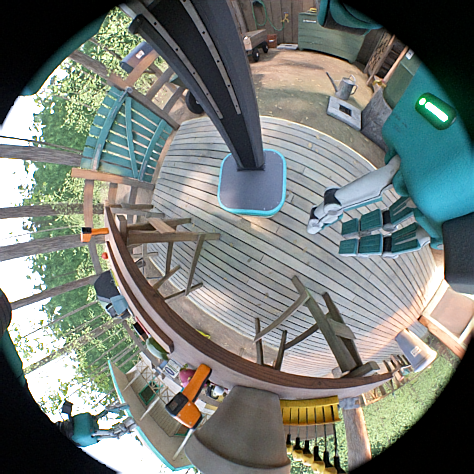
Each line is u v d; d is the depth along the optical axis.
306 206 0.646
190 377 0.139
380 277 0.388
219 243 0.948
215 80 0.071
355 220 0.067
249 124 0.206
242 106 0.143
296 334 0.793
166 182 1.111
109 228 0.263
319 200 0.599
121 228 0.280
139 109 0.374
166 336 0.164
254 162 0.434
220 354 0.127
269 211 0.517
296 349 0.809
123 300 0.320
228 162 0.546
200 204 0.961
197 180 0.940
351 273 0.544
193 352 0.133
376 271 0.416
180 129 0.929
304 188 0.627
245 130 0.233
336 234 0.580
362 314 0.469
